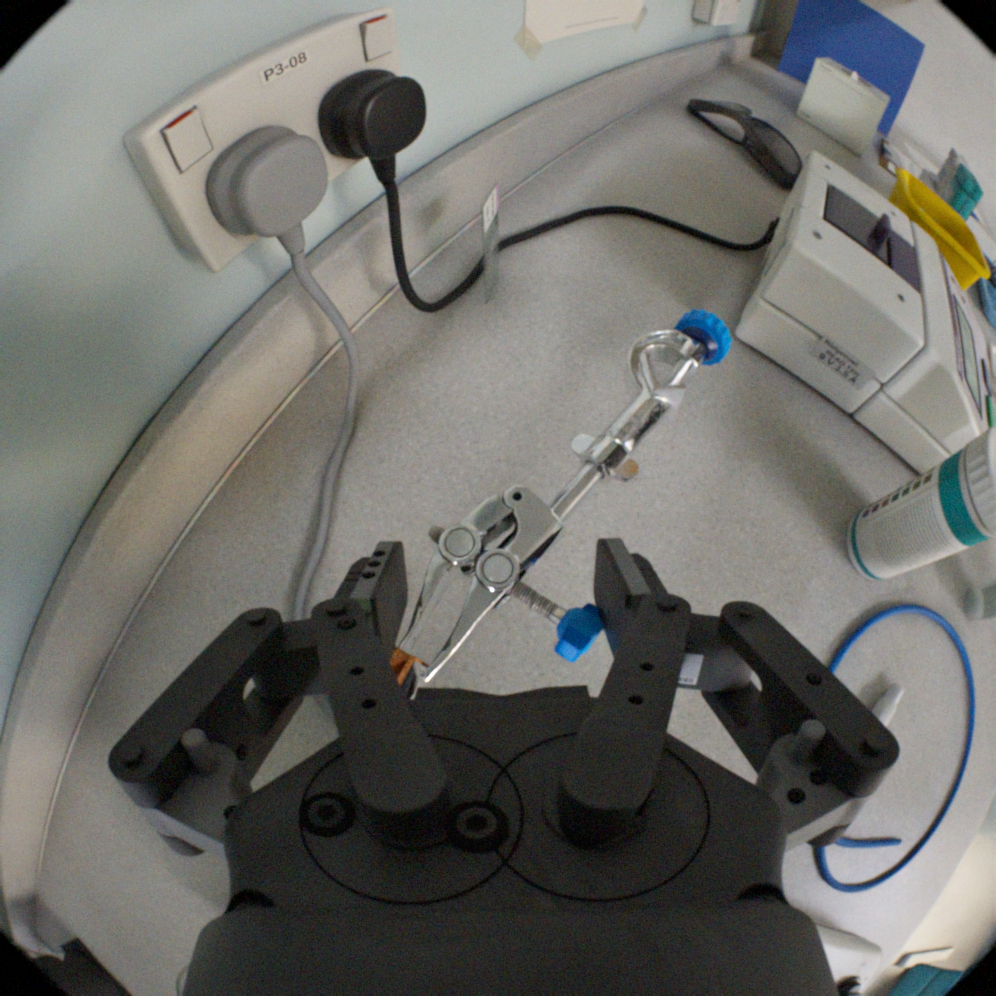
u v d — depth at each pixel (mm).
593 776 54
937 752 185
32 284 92
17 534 132
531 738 71
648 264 294
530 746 69
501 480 243
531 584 227
